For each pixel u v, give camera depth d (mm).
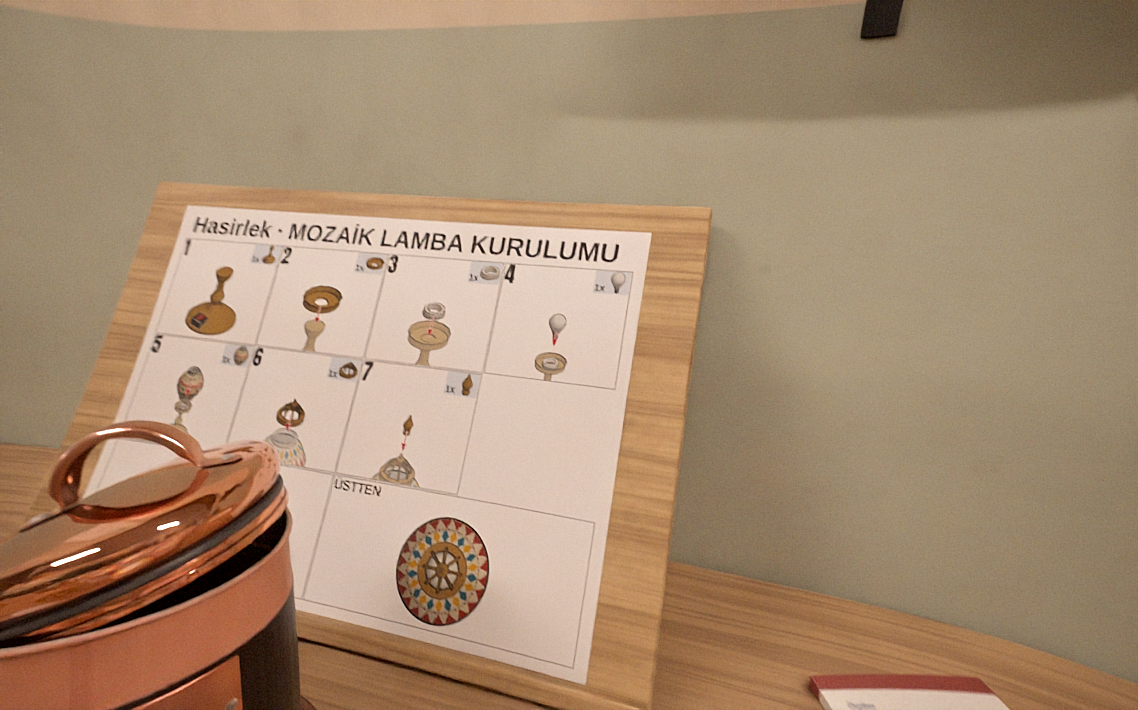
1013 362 427
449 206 502
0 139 648
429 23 494
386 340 486
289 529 336
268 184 575
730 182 453
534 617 406
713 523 521
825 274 449
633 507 408
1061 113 392
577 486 419
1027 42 389
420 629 423
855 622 469
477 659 402
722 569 528
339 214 528
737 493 508
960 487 456
